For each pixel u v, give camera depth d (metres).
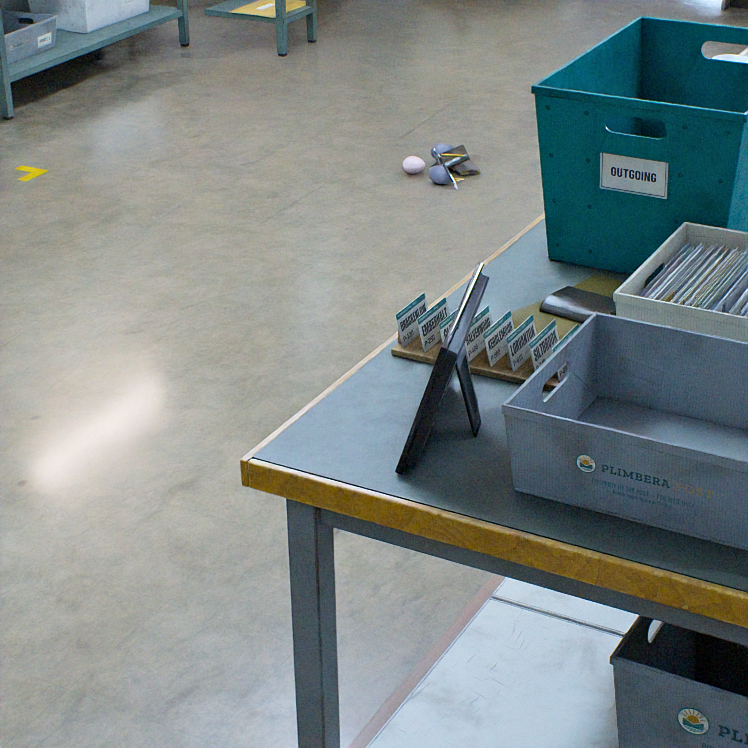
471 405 1.984
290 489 1.926
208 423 3.704
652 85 2.761
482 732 2.298
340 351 4.042
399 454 1.951
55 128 5.753
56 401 3.816
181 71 6.408
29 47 6.028
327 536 2.021
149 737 2.695
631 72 2.720
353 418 2.038
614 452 1.767
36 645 2.934
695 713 1.993
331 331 4.152
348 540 3.242
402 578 3.115
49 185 5.202
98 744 2.680
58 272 4.538
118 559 3.190
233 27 7.036
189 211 4.967
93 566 3.169
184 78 6.315
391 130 5.675
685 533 1.775
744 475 1.696
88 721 2.735
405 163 5.226
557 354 1.929
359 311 4.264
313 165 5.344
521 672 2.424
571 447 1.793
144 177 5.260
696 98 2.730
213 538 3.256
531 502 1.845
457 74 6.310
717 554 1.741
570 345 1.964
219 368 3.965
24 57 6.018
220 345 4.085
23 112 5.935
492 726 2.310
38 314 4.276
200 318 4.238
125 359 4.019
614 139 2.346
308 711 2.135
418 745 2.275
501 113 5.838
